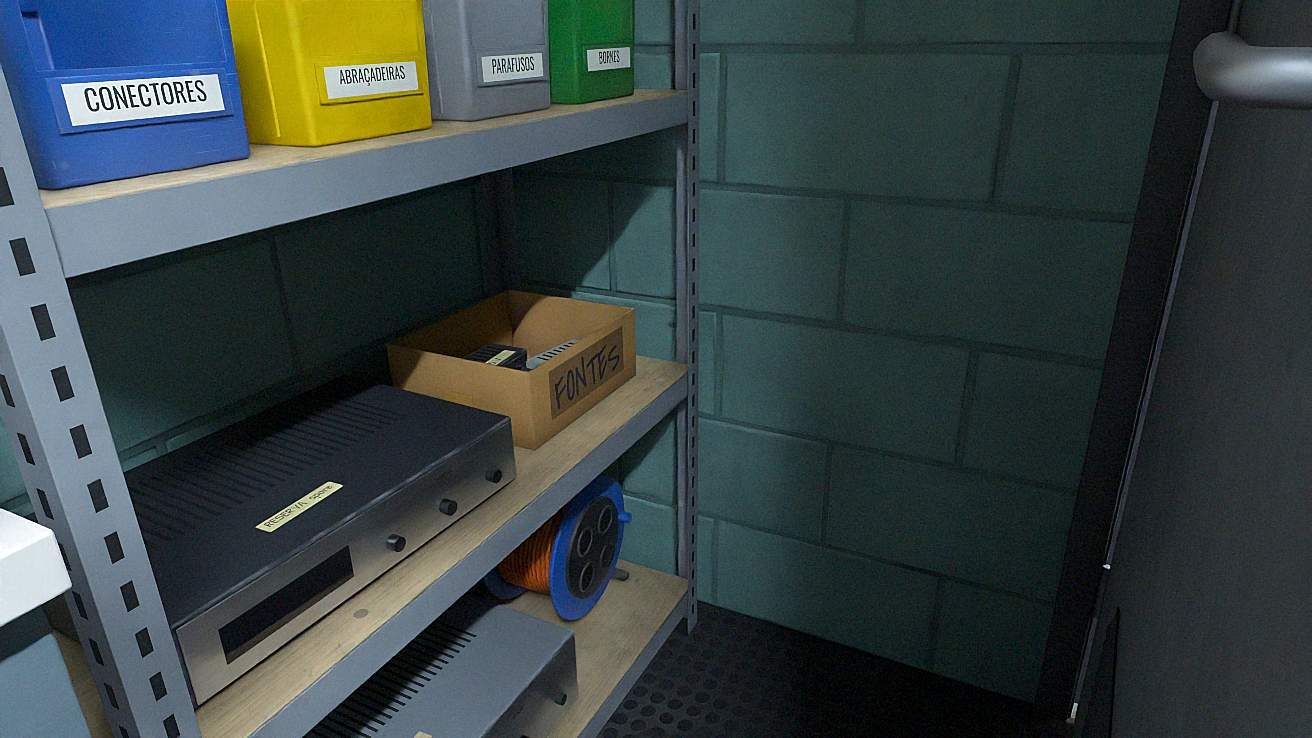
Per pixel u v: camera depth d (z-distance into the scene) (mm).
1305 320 357
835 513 1394
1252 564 365
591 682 1277
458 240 1366
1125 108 1006
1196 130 972
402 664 1137
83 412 497
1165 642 562
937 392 1240
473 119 835
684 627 1526
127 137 537
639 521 1603
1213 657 405
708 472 1486
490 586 1333
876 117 1143
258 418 977
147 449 951
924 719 1327
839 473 1364
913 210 1163
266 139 690
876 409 1295
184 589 680
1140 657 674
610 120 984
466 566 873
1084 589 1228
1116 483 1154
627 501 1600
